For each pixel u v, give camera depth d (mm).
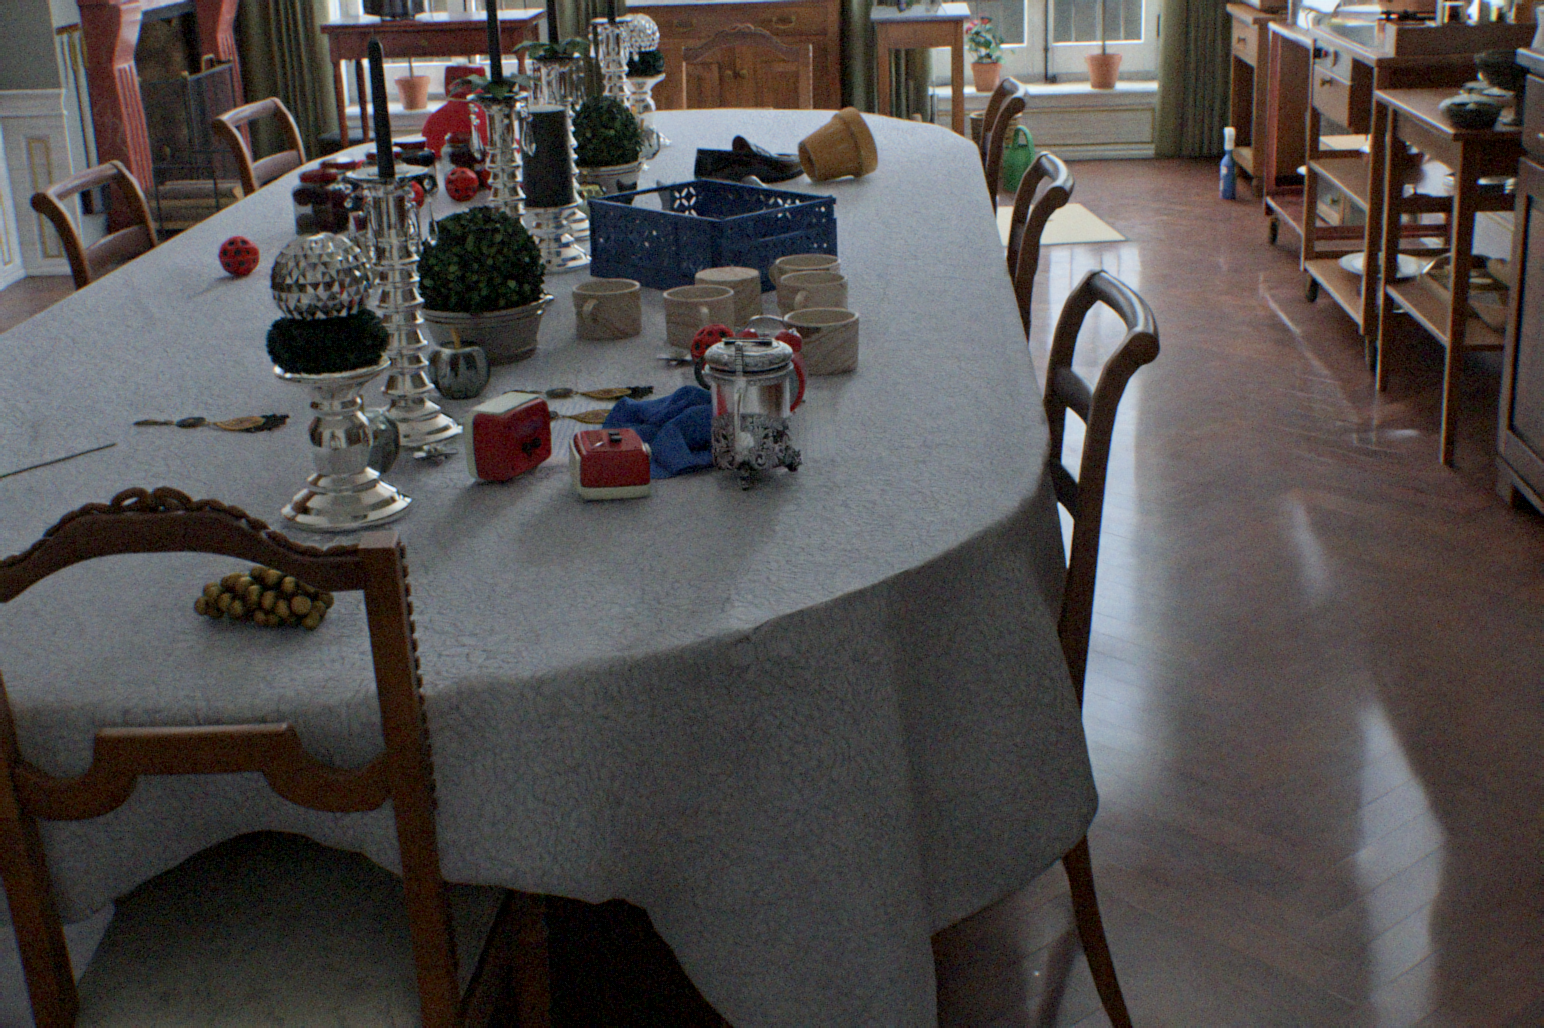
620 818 1772
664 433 2307
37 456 2434
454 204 4064
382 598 1608
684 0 8422
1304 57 7753
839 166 4126
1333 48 5689
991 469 2240
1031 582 2109
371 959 1862
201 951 1884
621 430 2250
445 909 1757
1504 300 4710
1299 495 4438
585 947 2727
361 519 2121
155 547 1579
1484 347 4523
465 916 1952
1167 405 5164
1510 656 3551
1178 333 5888
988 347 2763
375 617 1616
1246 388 5291
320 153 9155
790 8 8432
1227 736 3283
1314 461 4669
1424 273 5081
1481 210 5251
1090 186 8350
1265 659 3578
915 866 1962
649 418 2380
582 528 2103
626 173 3959
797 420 2461
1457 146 4411
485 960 1928
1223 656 3598
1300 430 4909
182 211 7420
